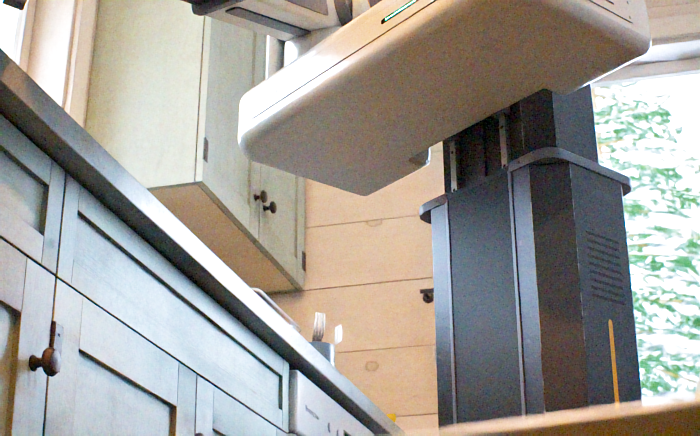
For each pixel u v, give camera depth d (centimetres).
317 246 348.9
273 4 159.9
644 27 150.3
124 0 300.1
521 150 161.8
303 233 347.3
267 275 330.0
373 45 152.0
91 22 293.0
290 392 226.8
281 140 172.3
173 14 293.9
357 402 261.3
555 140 161.5
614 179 163.0
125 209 160.4
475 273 160.9
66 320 143.5
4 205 133.7
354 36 155.8
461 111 164.7
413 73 154.9
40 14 289.8
